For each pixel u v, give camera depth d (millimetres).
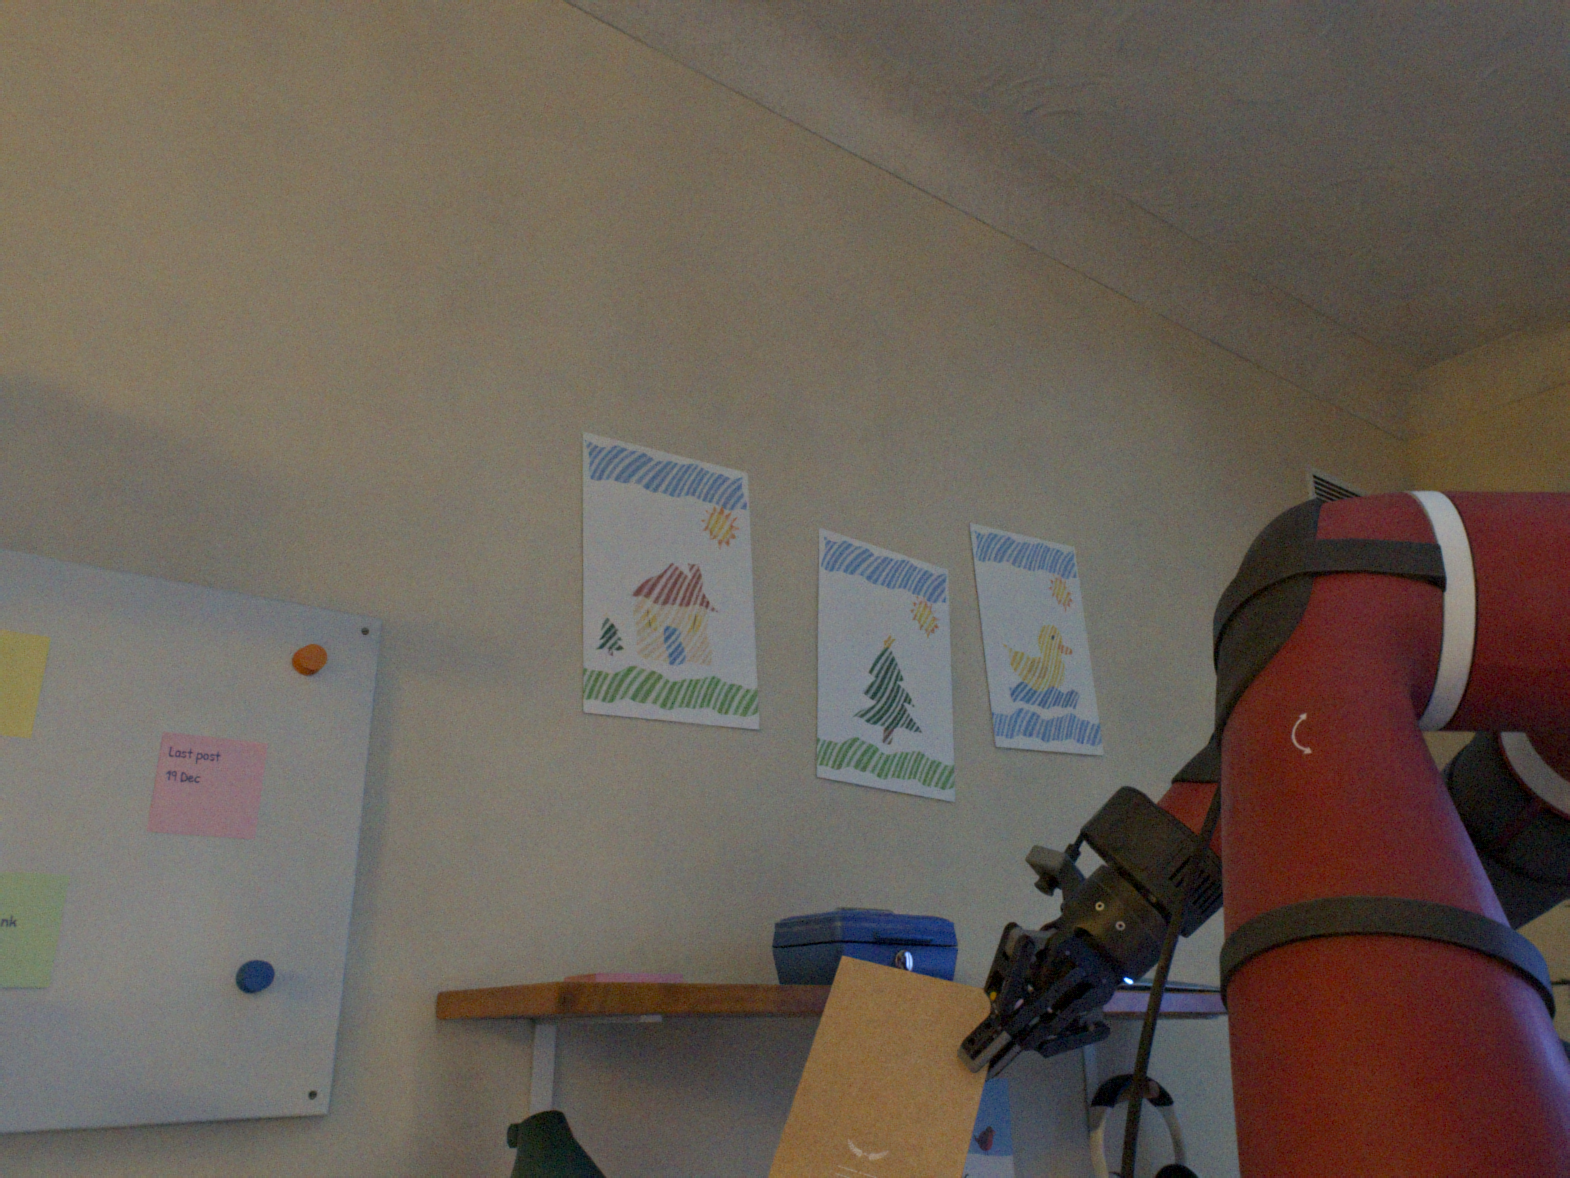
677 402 1369
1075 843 994
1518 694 496
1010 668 1589
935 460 1613
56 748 903
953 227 1777
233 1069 917
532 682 1165
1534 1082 368
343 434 1117
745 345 1458
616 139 1420
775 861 1282
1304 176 1879
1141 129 1775
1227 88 1702
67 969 871
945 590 1553
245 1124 923
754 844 1271
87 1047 866
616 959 1141
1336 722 448
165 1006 901
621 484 1289
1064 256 1926
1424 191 1919
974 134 1765
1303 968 404
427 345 1195
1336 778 435
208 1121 900
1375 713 449
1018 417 1749
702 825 1239
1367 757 437
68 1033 862
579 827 1155
